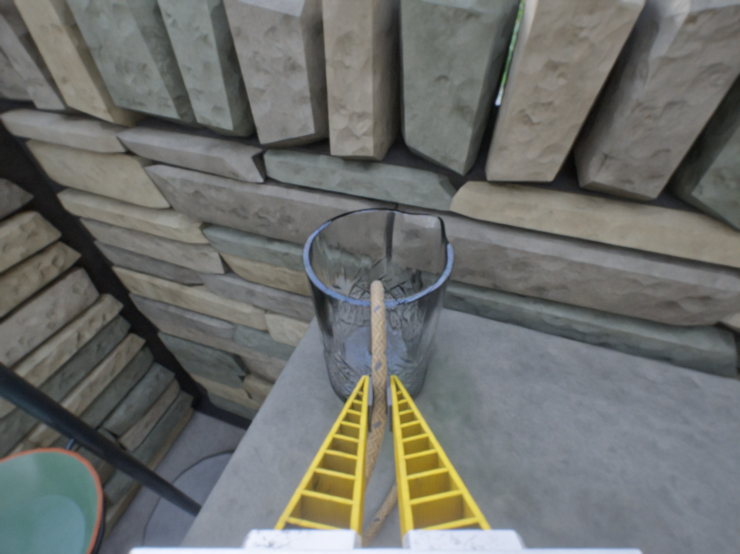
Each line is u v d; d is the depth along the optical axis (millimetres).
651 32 225
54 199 622
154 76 368
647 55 228
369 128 319
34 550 382
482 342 360
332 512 92
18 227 558
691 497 261
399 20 280
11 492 410
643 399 315
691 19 200
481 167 355
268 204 419
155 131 435
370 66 281
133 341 816
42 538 390
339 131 325
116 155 472
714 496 261
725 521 250
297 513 92
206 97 361
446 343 360
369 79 289
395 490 259
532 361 344
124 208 539
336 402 316
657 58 219
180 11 316
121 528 897
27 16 367
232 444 1042
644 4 224
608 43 227
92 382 736
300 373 337
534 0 233
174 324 786
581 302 364
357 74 287
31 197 580
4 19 371
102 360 761
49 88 424
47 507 411
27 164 574
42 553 381
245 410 1050
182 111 396
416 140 334
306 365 343
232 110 359
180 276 630
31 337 613
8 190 545
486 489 266
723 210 278
